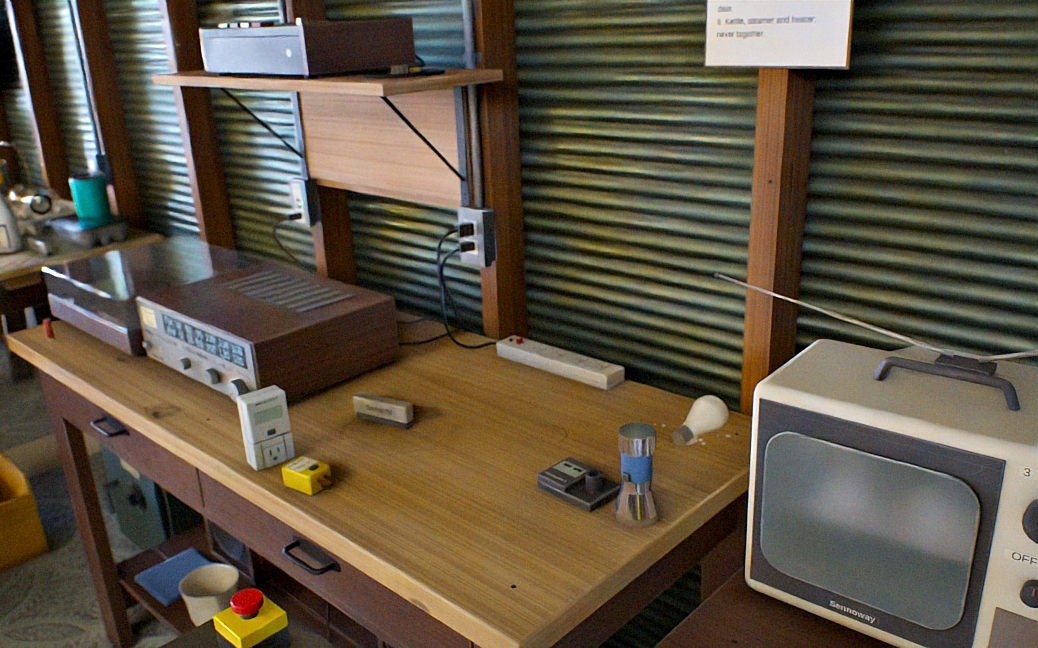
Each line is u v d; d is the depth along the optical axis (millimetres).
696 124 1479
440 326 1912
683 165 1522
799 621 1052
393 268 2191
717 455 1315
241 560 2230
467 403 1530
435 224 2029
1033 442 841
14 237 2547
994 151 1178
